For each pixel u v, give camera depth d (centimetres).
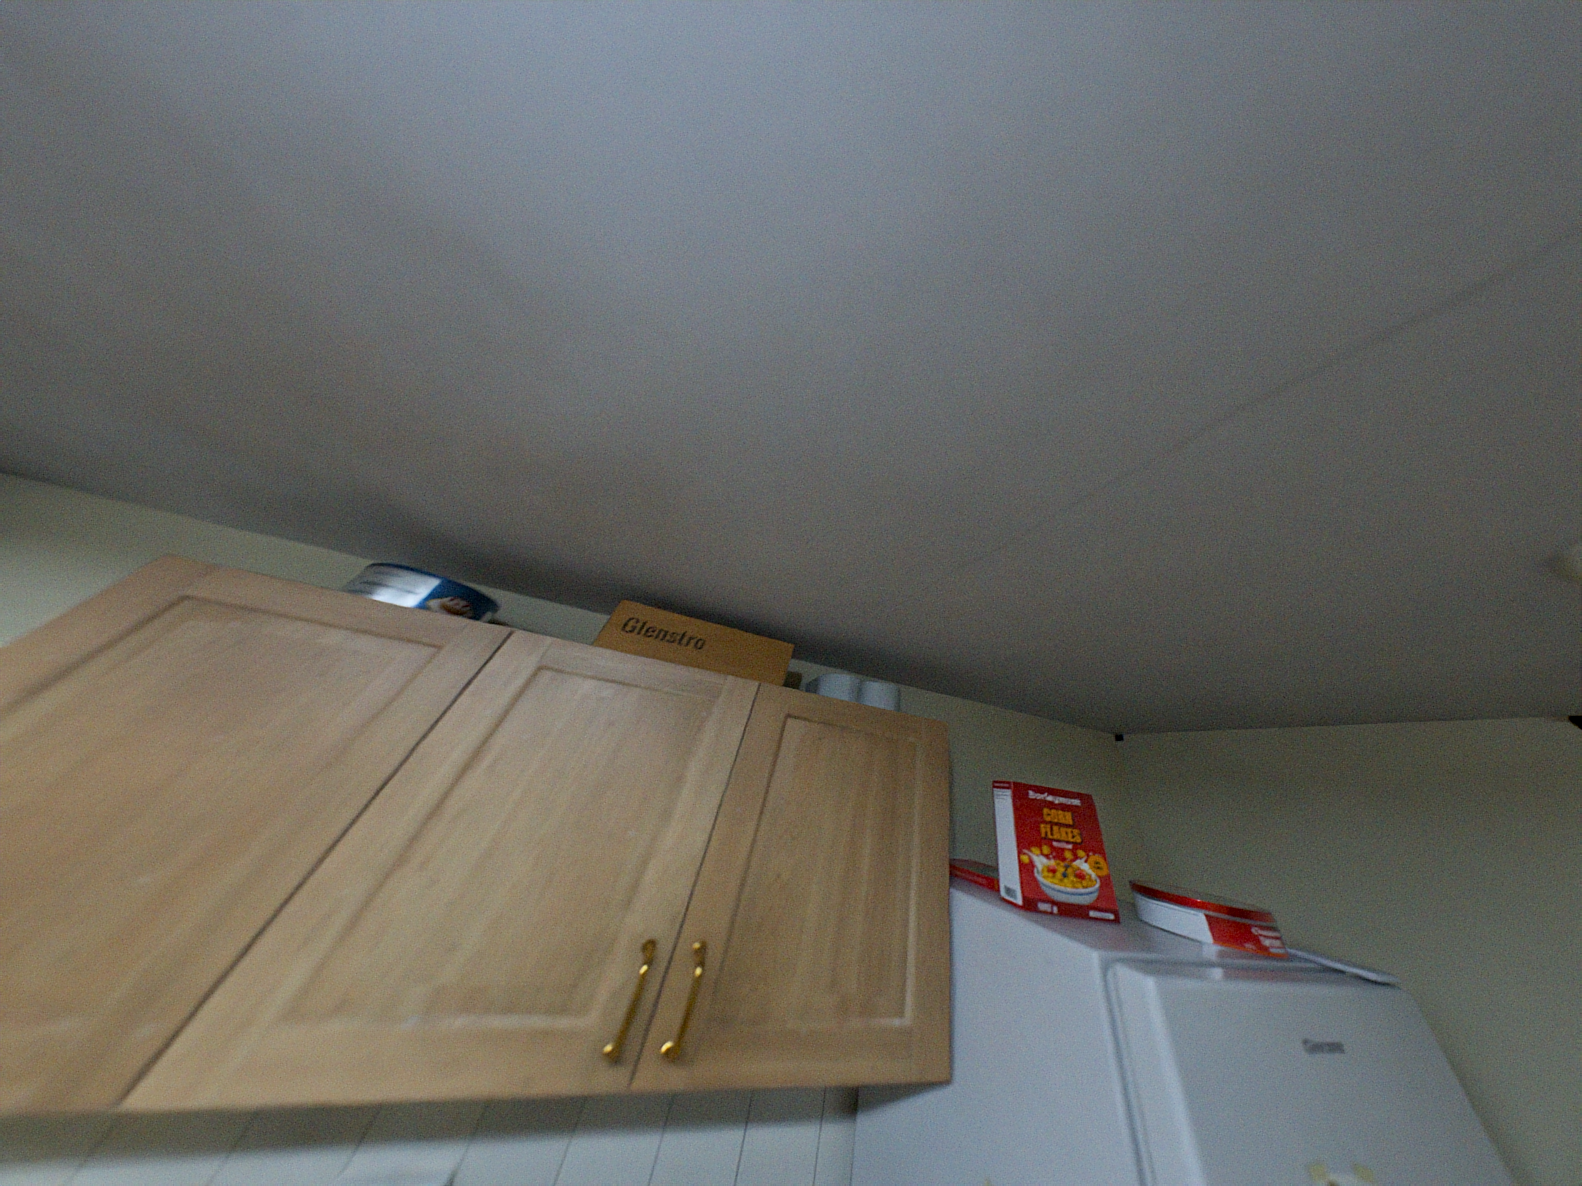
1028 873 67.5
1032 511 47.0
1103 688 103.0
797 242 26.7
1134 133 20.5
